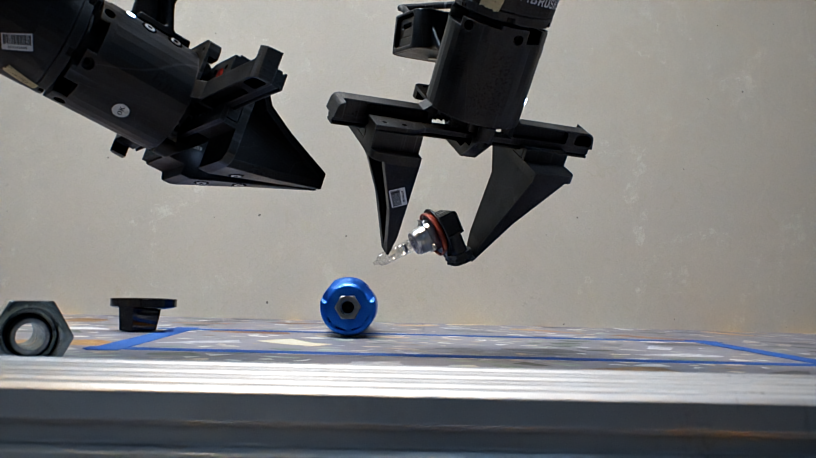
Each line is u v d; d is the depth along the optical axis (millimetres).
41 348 401
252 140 520
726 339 870
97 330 728
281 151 534
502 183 597
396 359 529
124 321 714
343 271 1044
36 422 187
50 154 1032
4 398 185
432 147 1058
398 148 536
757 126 1081
